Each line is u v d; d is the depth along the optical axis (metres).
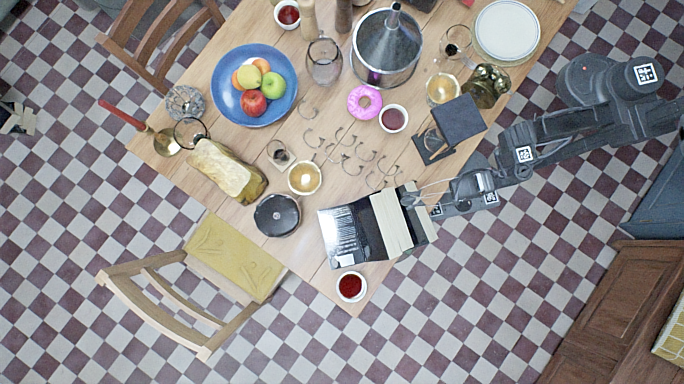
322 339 1.794
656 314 1.353
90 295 1.821
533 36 1.141
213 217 1.379
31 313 1.814
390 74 1.053
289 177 1.031
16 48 1.962
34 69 1.949
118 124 1.915
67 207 1.869
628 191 1.865
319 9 1.173
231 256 1.362
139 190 1.877
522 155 0.840
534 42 1.136
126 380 1.778
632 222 1.741
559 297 1.810
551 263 1.828
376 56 1.025
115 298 1.819
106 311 1.813
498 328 1.795
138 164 1.891
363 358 1.783
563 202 1.861
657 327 1.348
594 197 1.863
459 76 1.147
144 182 1.881
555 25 1.164
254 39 1.163
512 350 1.784
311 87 1.146
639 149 1.888
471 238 1.843
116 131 1.911
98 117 1.919
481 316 1.802
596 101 0.861
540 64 1.940
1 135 1.911
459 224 1.851
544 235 1.843
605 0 1.976
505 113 1.912
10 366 1.787
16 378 1.781
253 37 1.164
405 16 1.041
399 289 1.818
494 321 1.799
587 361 1.519
